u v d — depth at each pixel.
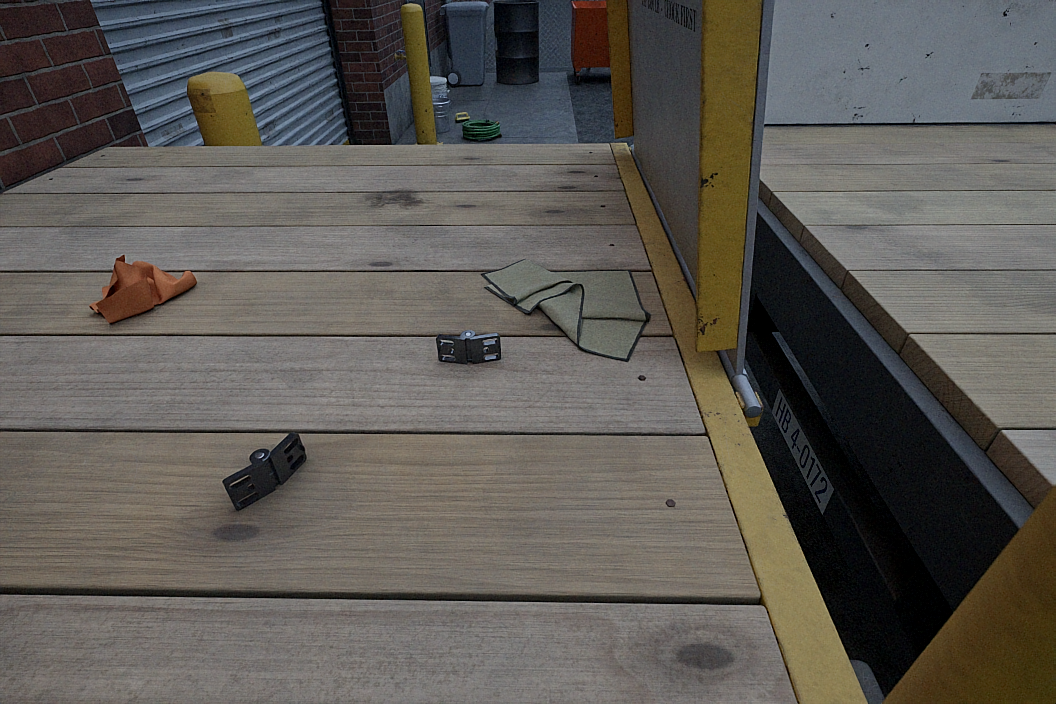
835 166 1.399
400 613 0.459
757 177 0.559
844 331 0.898
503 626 0.449
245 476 0.583
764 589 0.472
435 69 6.613
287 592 0.480
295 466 0.588
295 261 0.998
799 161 1.437
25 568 0.498
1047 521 0.152
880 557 0.922
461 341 0.719
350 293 0.901
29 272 0.987
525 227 1.110
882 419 0.796
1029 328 0.791
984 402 0.663
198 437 0.632
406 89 5.239
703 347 0.681
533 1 6.899
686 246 0.931
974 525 0.625
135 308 0.842
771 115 1.717
